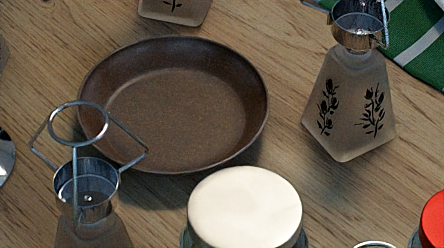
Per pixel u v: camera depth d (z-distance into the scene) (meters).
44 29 1.049
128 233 0.903
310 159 0.951
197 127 0.967
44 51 1.031
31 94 0.998
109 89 0.990
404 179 0.938
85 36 1.043
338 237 0.900
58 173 0.785
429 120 0.979
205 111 0.978
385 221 0.910
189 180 0.937
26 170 0.943
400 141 0.964
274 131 0.971
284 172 0.942
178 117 0.974
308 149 0.958
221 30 1.048
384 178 0.938
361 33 0.869
